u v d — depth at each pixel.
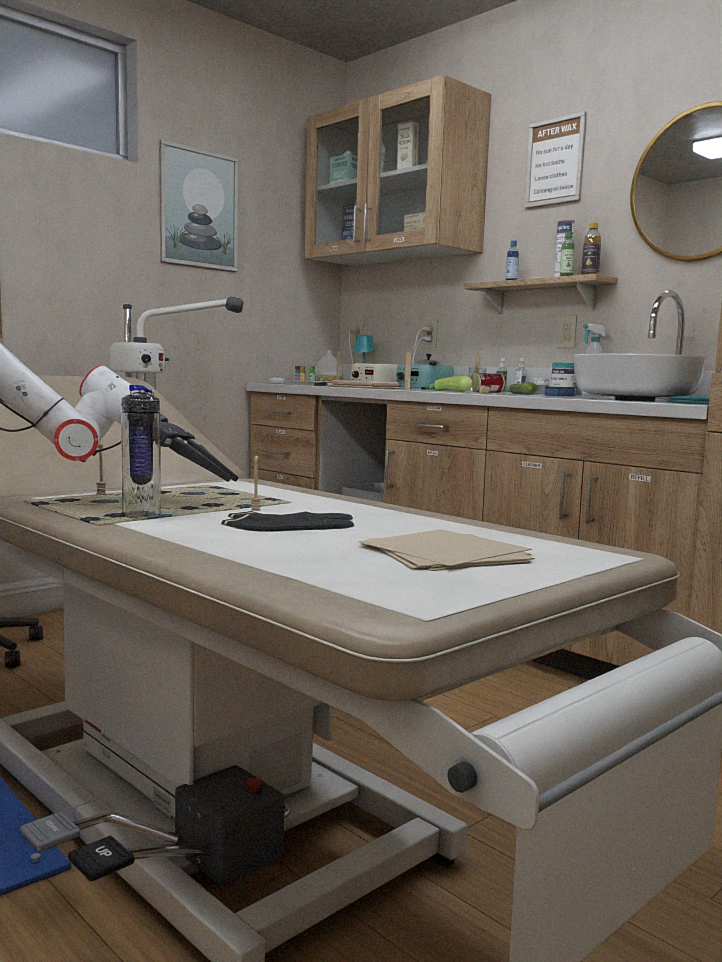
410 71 3.653
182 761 1.530
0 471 1.823
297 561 1.227
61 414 1.548
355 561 1.238
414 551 1.270
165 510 1.610
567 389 2.927
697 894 1.576
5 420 2.030
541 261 3.243
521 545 1.395
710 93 2.737
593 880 1.006
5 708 2.314
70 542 1.407
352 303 4.027
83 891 1.527
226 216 3.567
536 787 0.815
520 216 3.297
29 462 1.894
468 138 3.290
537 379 3.168
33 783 1.802
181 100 3.363
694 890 1.588
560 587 1.130
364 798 1.777
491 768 0.849
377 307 3.907
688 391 2.506
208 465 1.630
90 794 1.702
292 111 3.748
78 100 3.183
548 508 2.647
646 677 1.093
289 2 3.314
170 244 3.399
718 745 1.233
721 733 1.236
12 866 1.577
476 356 3.372
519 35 3.241
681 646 1.209
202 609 1.122
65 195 3.085
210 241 3.528
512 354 3.373
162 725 1.574
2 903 1.489
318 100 3.842
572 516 2.586
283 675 1.100
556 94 3.143
